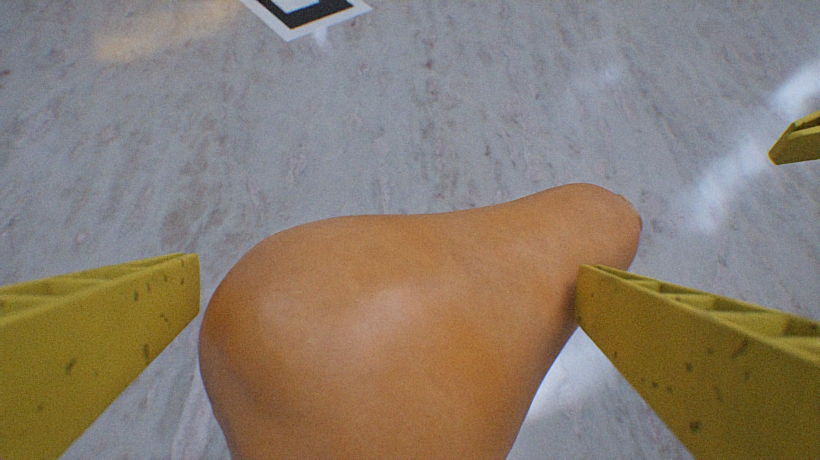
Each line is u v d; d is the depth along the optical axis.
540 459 0.245
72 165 0.315
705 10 0.548
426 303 0.078
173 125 0.346
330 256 0.080
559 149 0.382
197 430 0.233
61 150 0.321
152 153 0.329
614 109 0.421
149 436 0.229
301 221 0.312
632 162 0.384
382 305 0.075
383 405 0.070
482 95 0.410
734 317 0.062
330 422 0.069
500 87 0.419
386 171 0.346
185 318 0.090
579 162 0.376
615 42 0.485
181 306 0.088
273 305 0.075
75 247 0.281
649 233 0.343
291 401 0.071
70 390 0.058
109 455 0.223
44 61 0.368
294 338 0.072
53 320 0.055
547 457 0.246
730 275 0.330
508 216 0.109
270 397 0.072
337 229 0.088
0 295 0.058
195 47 0.399
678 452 0.256
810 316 0.318
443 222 0.099
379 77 0.406
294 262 0.080
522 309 0.091
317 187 0.330
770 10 0.568
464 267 0.087
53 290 0.067
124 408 0.235
